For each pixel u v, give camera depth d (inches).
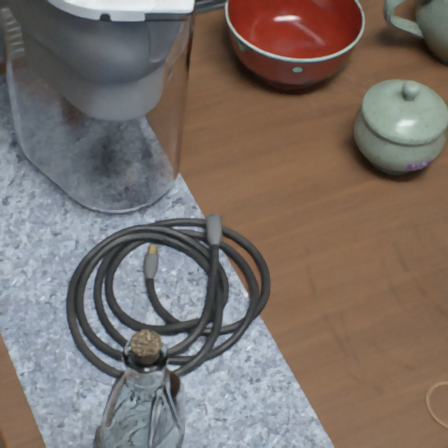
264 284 38.50
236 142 43.15
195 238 39.72
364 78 46.09
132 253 39.21
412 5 49.46
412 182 42.53
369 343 37.61
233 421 35.22
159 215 40.42
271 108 44.50
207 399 35.66
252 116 44.13
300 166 42.60
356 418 35.70
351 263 39.77
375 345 37.58
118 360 36.34
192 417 35.19
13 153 41.80
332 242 40.32
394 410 35.99
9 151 41.85
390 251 40.26
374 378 36.73
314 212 41.17
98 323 37.20
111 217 40.18
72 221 39.92
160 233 39.26
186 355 36.67
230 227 40.39
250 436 34.92
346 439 35.17
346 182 42.26
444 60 46.67
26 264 38.53
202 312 37.02
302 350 37.22
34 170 41.34
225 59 46.15
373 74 46.29
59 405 35.08
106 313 37.49
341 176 42.44
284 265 39.47
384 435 35.37
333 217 41.09
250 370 36.49
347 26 45.67
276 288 38.80
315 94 45.23
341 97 45.24
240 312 37.95
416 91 40.22
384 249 40.30
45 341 36.58
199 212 40.66
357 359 37.16
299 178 42.20
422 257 40.20
